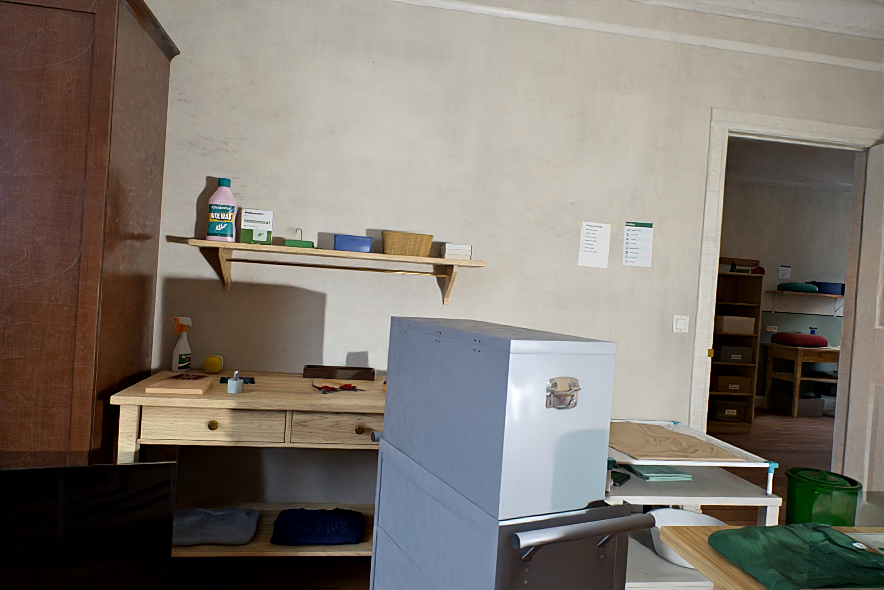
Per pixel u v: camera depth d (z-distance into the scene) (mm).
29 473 1629
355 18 2641
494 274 2769
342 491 2680
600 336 2859
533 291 2800
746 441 5272
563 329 2828
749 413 5617
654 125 2878
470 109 2733
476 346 1229
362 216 2666
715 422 5533
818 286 6952
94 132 1929
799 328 7210
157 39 2320
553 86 2793
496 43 2745
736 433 5577
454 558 1260
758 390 7141
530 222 2790
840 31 3011
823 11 2962
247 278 2593
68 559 1676
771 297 7141
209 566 2387
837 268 7274
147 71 2253
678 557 2317
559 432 1178
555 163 2803
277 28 2589
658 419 2916
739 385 5581
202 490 2583
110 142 1956
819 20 2972
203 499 2585
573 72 2807
